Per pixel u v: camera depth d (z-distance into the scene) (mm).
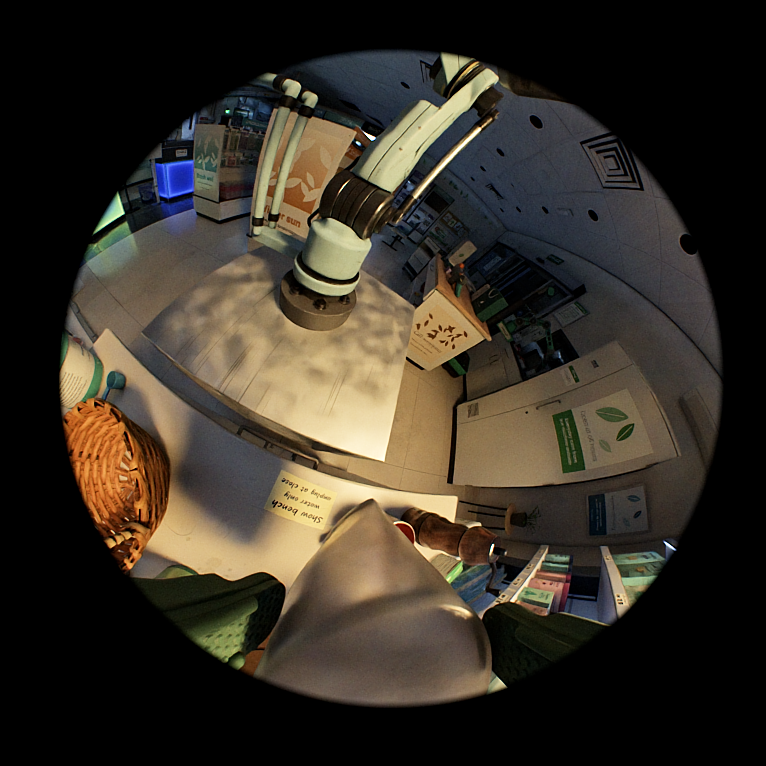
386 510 248
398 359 376
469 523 663
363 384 296
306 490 196
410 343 1553
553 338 1620
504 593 144
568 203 703
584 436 616
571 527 568
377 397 303
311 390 237
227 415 701
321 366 262
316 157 414
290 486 186
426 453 1461
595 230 634
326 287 215
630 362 432
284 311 244
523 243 2698
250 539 115
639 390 347
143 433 56
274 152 68
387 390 322
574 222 869
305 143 319
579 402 733
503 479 985
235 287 205
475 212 3488
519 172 917
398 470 1229
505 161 894
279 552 127
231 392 163
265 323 226
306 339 263
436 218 4030
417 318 1300
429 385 1876
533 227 2023
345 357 297
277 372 215
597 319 1024
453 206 3541
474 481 1186
